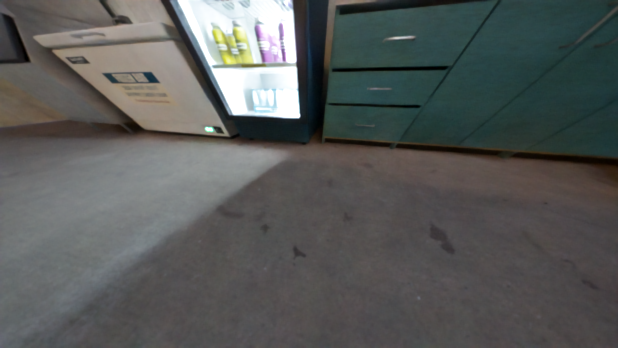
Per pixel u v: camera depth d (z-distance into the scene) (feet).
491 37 1.595
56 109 3.865
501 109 2.130
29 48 2.636
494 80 1.881
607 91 1.744
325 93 4.068
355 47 1.913
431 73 1.964
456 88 2.037
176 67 2.429
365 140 3.191
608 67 1.592
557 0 1.335
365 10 1.732
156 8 3.307
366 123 2.792
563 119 2.065
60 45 2.539
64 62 2.986
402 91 2.215
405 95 2.251
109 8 3.503
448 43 1.705
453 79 1.962
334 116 2.816
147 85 2.871
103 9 3.324
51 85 3.100
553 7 1.368
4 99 4.707
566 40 1.505
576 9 1.351
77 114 3.844
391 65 1.986
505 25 1.510
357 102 2.499
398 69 2.513
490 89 1.965
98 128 4.578
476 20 1.527
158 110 3.414
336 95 2.478
